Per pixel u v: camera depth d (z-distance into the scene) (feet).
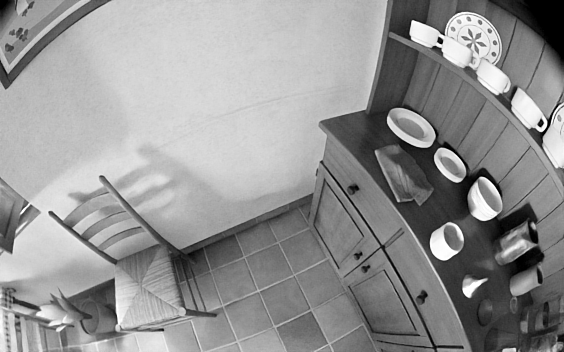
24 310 3.084
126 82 1.424
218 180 3.212
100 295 4.177
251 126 2.617
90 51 0.955
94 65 1.088
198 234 4.235
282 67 2.029
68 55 0.830
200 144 2.510
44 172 1.482
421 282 1.559
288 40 1.743
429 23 1.127
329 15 1.549
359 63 2.256
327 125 2.216
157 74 1.533
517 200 1.039
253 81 2.067
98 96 1.354
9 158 0.971
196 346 3.580
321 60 2.085
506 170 1.116
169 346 3.571
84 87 1.186
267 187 3.916
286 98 2.436
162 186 2.775
